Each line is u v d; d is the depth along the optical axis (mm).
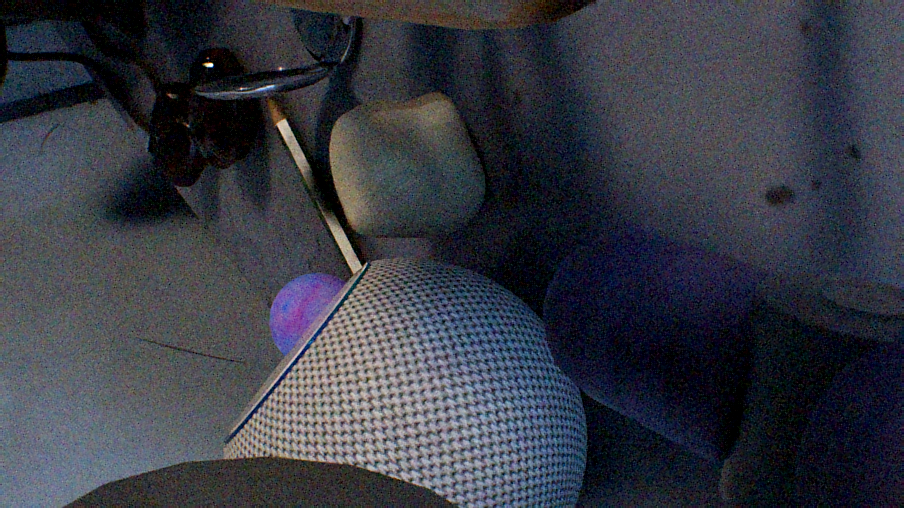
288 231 424
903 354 73
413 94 301
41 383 604
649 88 215
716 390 86
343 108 344
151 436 576
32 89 892
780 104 186
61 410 587
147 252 721
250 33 396
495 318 248
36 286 681
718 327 87
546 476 240
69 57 626
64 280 688
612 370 97
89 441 569
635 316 94
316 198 371
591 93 232
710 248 214
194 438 578
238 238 485
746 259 206
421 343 235
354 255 363
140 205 770
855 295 85
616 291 97
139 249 724
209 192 503
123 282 691
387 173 250
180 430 582
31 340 635
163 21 488
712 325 88
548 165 255
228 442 255
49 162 813
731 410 86
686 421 90
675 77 207
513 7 92
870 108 169
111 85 603
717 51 195
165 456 565
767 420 82
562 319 101
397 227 267
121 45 570
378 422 226
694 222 216
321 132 366
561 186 253
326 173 373
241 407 601
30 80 887
